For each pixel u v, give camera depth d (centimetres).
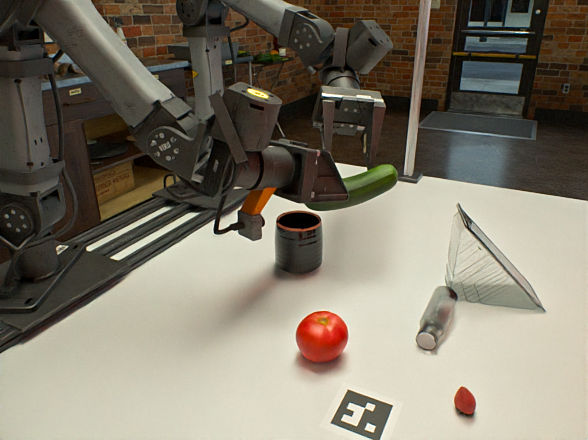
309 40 76.3
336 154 423.1
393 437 46.6
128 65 53.3
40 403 50.7
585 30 497.8
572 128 507.2
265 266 77.9
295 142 64.4
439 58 576.4
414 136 111.9
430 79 590.4
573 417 48.6
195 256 81.1
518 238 87.0
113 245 80.9
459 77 585.8
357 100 70.6
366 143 74.1
